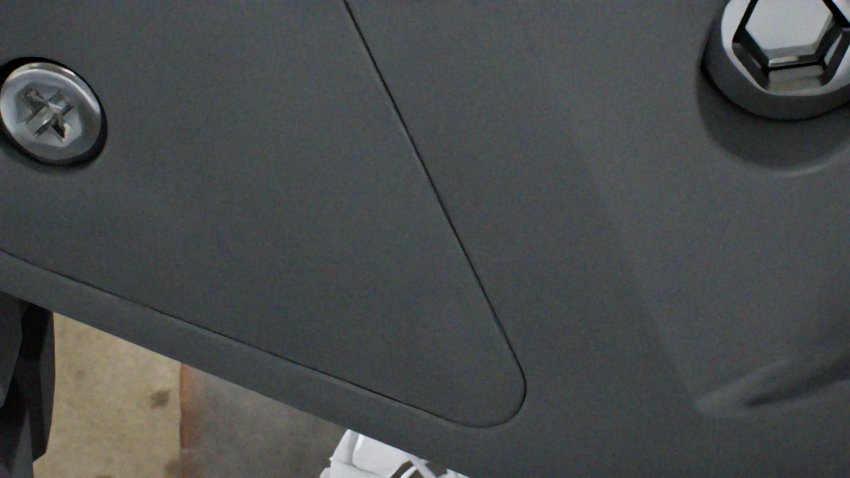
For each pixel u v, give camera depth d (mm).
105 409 1388
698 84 92
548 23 88
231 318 98
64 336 1394
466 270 94
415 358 97
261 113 93
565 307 94
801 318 96
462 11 88
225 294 98
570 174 91
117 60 93
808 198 95
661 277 93
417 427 99
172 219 96
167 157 95
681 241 93
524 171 91
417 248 94
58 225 98
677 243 93
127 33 92
